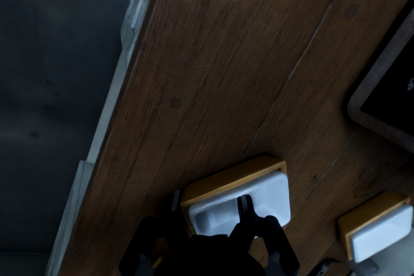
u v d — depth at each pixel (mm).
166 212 241
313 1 232
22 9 862
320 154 342
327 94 293
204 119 259
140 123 239
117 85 968
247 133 285
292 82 270
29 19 881
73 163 1196
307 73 270
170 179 284
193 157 278
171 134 256
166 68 221
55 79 998
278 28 235
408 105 230
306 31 245
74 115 1088
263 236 235
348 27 257
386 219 400
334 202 413
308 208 398
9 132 1042
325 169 362
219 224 313
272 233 215
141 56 210
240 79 249
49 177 1194
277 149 312
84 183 971
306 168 348
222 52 230
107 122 1028
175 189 293
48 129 1084
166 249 342
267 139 299
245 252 199
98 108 1105
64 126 1098
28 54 930
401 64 244
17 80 960
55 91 1019
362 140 355
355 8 249
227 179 274
